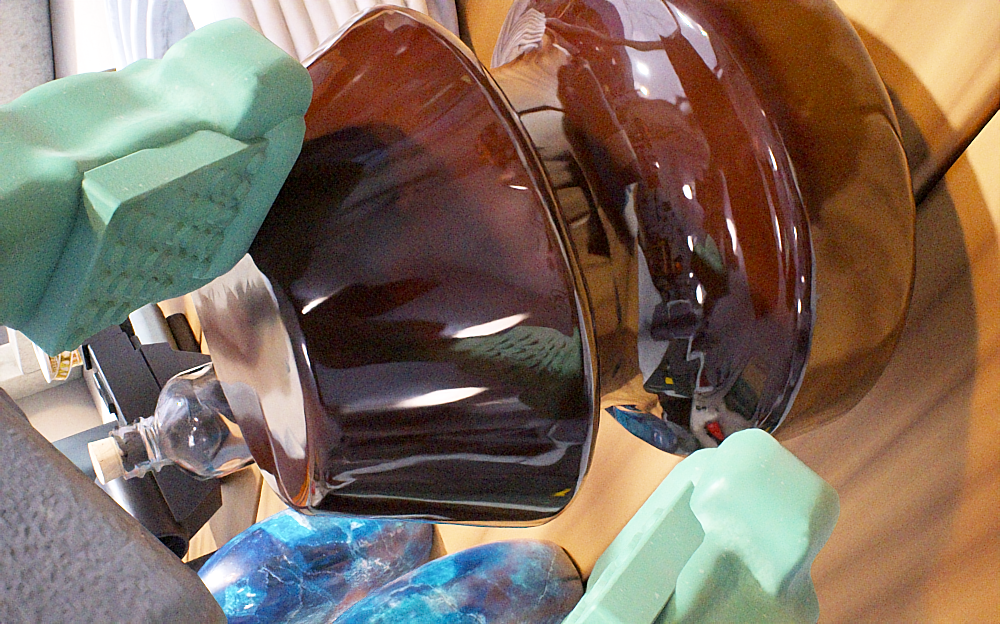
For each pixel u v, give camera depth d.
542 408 0.167
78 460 0.731
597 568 0.153
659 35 0.185
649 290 0.184
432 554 0.470
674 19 0.182
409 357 0.163
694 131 0.182
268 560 0.429
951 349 0.207
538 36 0.206
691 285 0.186
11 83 0.848
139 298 0.147
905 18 0.194
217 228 0.155
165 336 0.700
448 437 0.168
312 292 0.162
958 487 0.215
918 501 0.226
